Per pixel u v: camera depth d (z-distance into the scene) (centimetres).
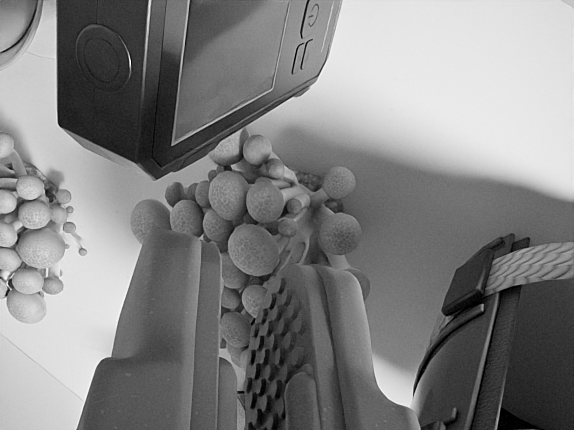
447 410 15.8
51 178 34.9
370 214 26.7
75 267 37.5
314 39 21.8
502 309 19.7
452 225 25.3
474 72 22.3
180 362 6.8
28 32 22.4
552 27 20.5
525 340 26.1
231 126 18.1
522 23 20.9
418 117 23.9
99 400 6.1
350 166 26.2
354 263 28.2
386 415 7.3
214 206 22.8
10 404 41.2
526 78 21.6
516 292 20.1
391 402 7.6
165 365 6.6
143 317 7.3
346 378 7.6
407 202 25.7
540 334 25.7
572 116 21.5
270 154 23.0
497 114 22.5
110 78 13.1
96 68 13.2
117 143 14.0
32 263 30.8
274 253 21.6
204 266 8.1
